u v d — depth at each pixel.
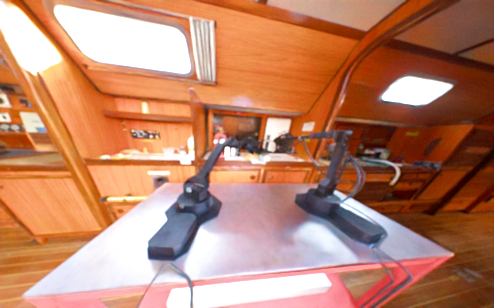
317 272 0.284
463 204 1.426
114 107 0.773
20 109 0.842
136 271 0.242
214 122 1.350
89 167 0.626
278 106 0.868
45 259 0.729
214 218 0.402
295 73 0.689
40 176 0.609
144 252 0.281
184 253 0.279
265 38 0.553
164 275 0.239
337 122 1.206
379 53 0.638
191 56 0.584
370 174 0.970
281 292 0.508
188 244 0.300
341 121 1.208
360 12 0.483
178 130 0.909
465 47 0.620
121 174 0.668
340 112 0.960
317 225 0.400
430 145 1.100
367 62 0.670
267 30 0.531
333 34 0.558
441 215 1.426
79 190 0.670
